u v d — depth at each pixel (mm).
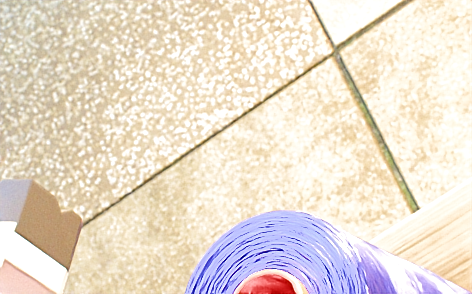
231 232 263
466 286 347
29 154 1776
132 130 1671
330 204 1436
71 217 173
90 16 1814
